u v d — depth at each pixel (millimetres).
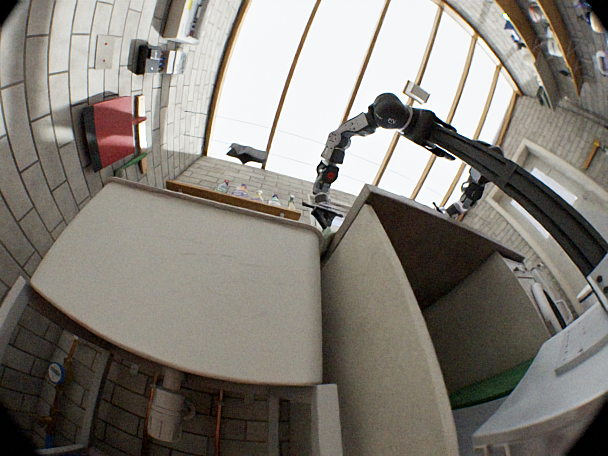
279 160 1681
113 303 154
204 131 1378
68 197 306
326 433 126
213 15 656
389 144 1650
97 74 257
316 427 136
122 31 243
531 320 274
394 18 974
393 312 206
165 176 982
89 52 180
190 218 313
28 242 151
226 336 195
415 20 956
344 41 1135
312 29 1070
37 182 172
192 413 298
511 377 186
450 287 671
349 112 1423
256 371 174
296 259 329
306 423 279
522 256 618
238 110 1408
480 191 425
